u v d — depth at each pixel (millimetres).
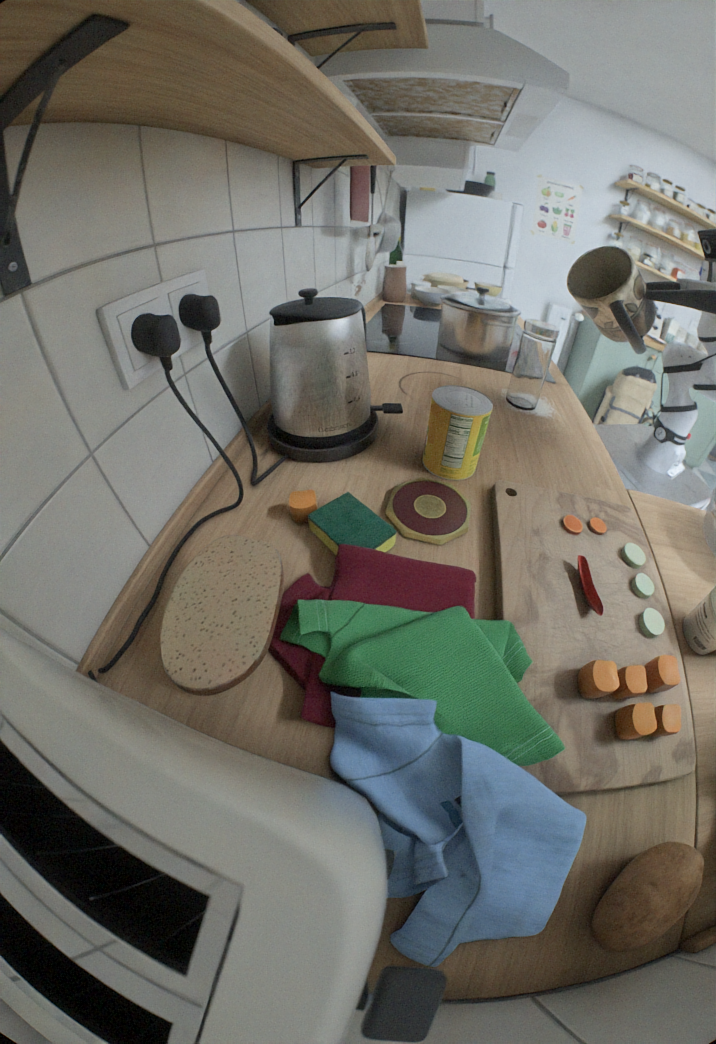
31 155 63
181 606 251
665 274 1232
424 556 349
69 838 62
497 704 220
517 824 153
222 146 219
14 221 84
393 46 196
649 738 187
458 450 395
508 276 1393
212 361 331
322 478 431
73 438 207
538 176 1213
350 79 284
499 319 658
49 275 134
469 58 202
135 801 61
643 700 212
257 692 251
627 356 1583
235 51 60
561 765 188
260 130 204
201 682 206
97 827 51
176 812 61
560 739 202
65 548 215
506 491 402
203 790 68
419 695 223
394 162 390
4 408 139
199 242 270
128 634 275
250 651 228
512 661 246
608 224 1278
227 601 259
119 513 276
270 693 251
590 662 228
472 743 191
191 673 210
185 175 202
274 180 340
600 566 315
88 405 214
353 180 457
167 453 332
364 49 208
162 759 74
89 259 161
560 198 1275
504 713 214
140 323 225
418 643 251
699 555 341
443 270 1464
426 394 597
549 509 373
